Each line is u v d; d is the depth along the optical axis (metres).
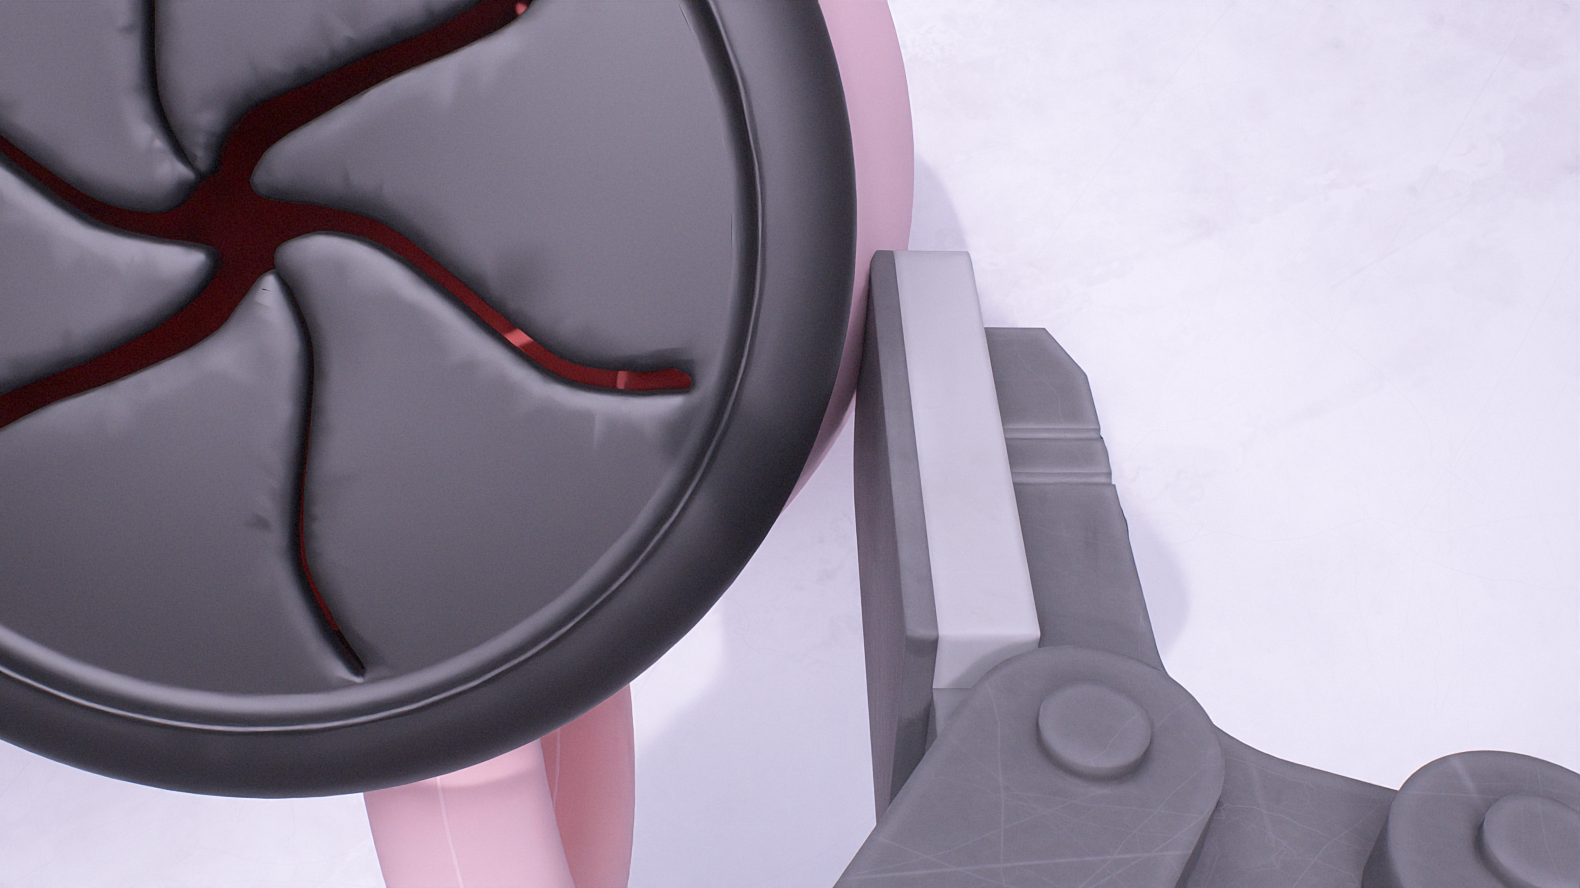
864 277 0.101
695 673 0.400
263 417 0.090
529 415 0.090
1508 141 0.463
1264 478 0.424
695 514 0.089
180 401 0.090
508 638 0.093
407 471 0.091
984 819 0.068
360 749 0.093
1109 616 0.085
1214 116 0.462
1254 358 0.436
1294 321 0.441
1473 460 0.429
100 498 0.091
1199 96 0.464
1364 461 0.427
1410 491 0.425
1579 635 0.413
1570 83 0.471
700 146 0.087
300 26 0.085
